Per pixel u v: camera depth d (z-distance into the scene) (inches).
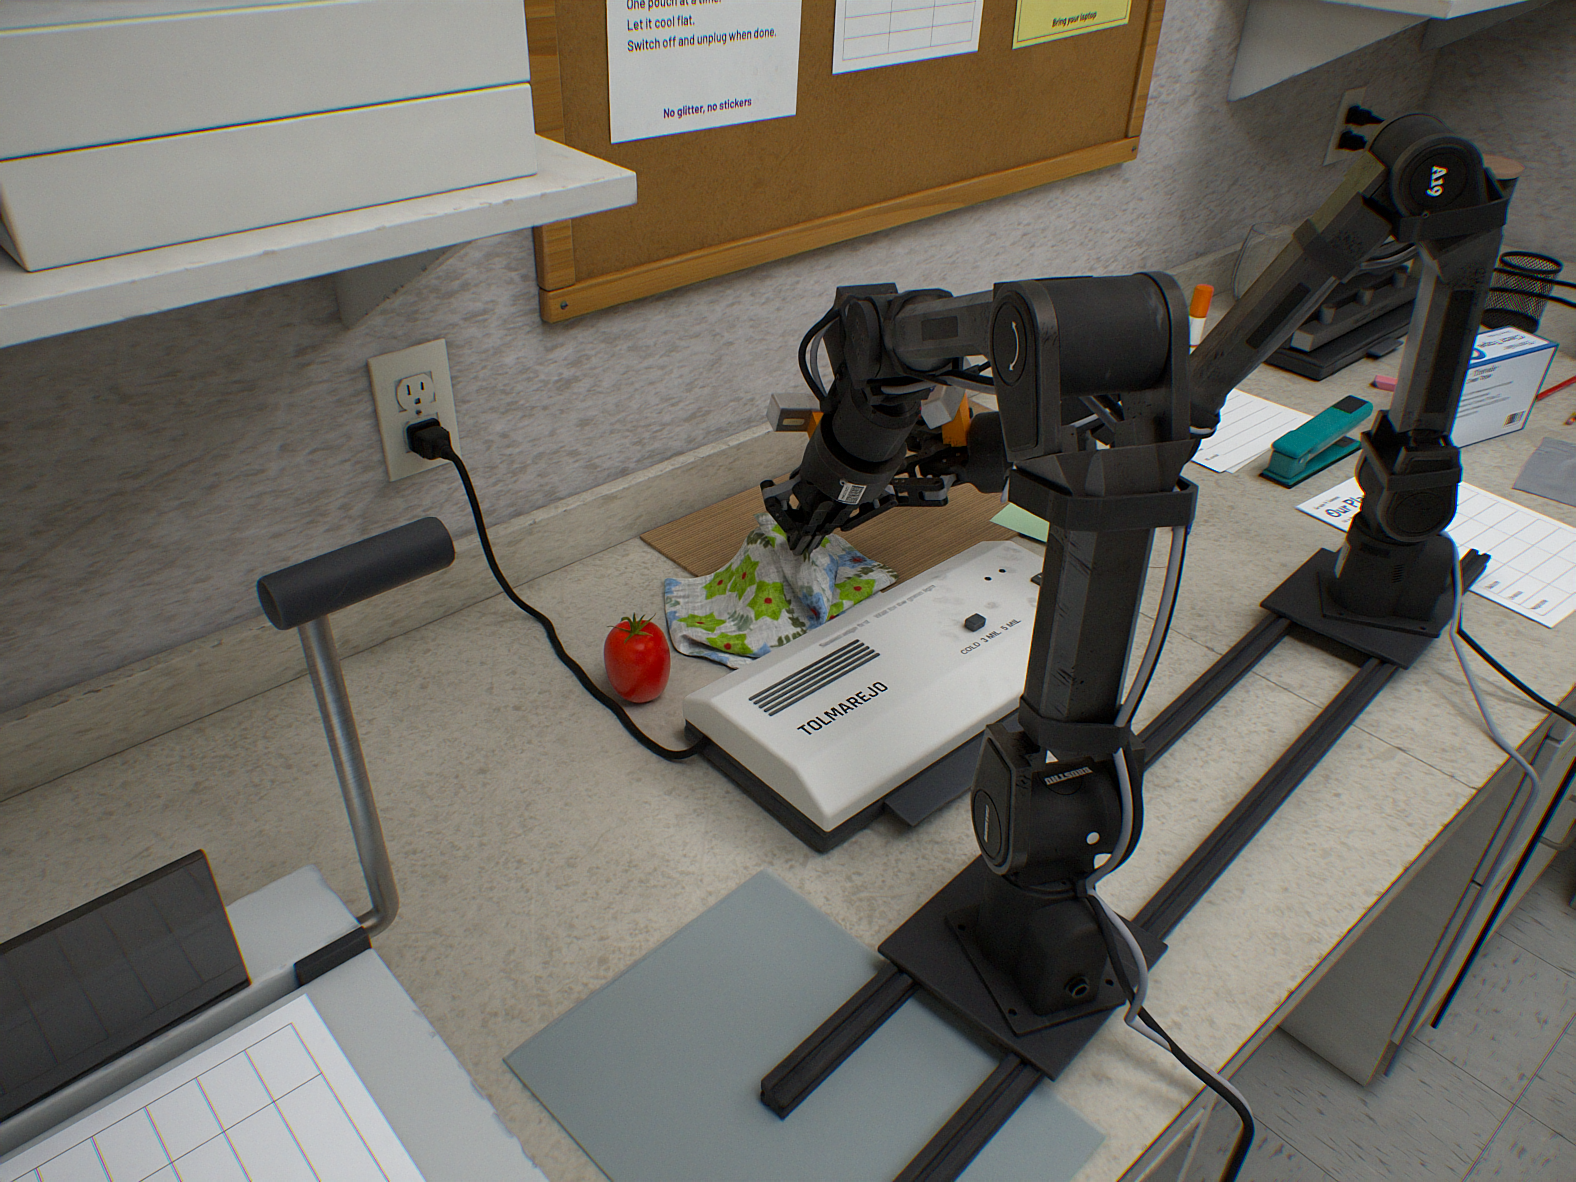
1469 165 34.50
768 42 43.45
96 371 33.66
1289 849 36.15
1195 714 40.12
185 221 23.97
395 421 40.46
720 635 43.14
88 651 37.07
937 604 41.47
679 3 40.28
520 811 36.62
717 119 43.46
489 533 44.69
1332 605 44.38
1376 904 34.95
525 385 43.61
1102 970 29.27
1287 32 62.89
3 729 35.41
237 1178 23.25
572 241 41.68
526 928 33.00
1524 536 51.27
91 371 33.57
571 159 29.80
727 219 45.89
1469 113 82.14
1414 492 40.41
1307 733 39.12
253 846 35.19
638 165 42.11
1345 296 66.20
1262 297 38.31
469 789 37.34
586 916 33.40
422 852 35.17
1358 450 57.44
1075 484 23.28
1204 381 39.84
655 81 41.01
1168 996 31.72
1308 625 43.85
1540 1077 70.28
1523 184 81.31
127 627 37.57
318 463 39.47
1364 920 34.78
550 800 37.04
